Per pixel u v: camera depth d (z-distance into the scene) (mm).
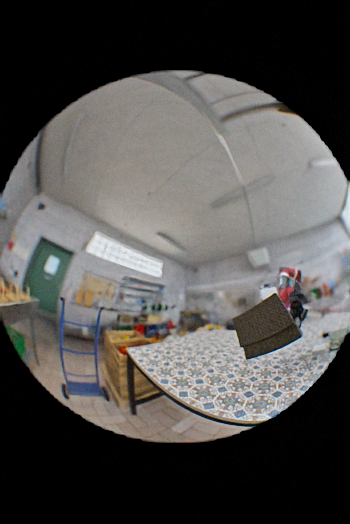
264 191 1434
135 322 2307
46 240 1327
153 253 4159
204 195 1844
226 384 196
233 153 986
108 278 2465
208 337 896
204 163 1253
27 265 722
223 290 3731
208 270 4621
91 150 806
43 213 1143
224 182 1514
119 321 1913
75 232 1988
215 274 4278
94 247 2484
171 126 722
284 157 622
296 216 1620
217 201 1873
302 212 1409
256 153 840
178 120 629
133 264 3422
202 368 360
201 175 1464
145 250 3873
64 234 1716
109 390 342
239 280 3419
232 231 2766
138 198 1963
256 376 177
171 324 3044
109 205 2070
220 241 3288
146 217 2500
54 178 891
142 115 504
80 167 1017
